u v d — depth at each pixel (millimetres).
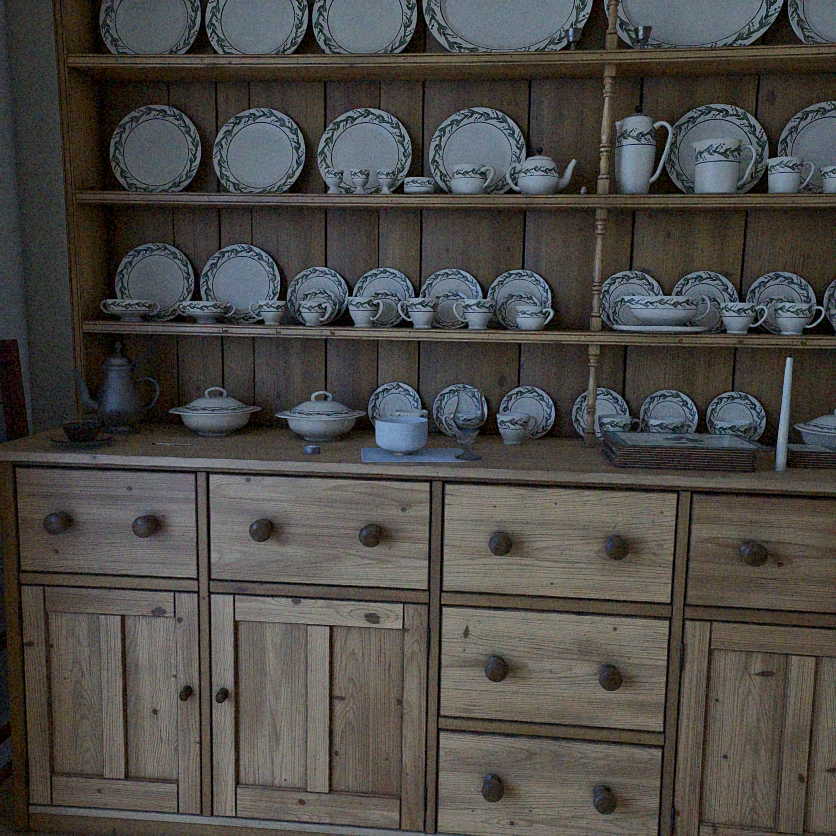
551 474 1722
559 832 1869
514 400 2160
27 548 1900
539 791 1860
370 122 2093
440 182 2052
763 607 1747
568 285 2109
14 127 2236
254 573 1853
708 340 1931
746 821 1832
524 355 2147
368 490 1797
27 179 2254
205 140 2149
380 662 1865
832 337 1902
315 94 2104
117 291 2197
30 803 2006
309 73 2026
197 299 2214
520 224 2099
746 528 1726
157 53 2080
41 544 1895
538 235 2098
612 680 1754
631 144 1918
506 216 2100
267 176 2112
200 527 1847
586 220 2081
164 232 2196
